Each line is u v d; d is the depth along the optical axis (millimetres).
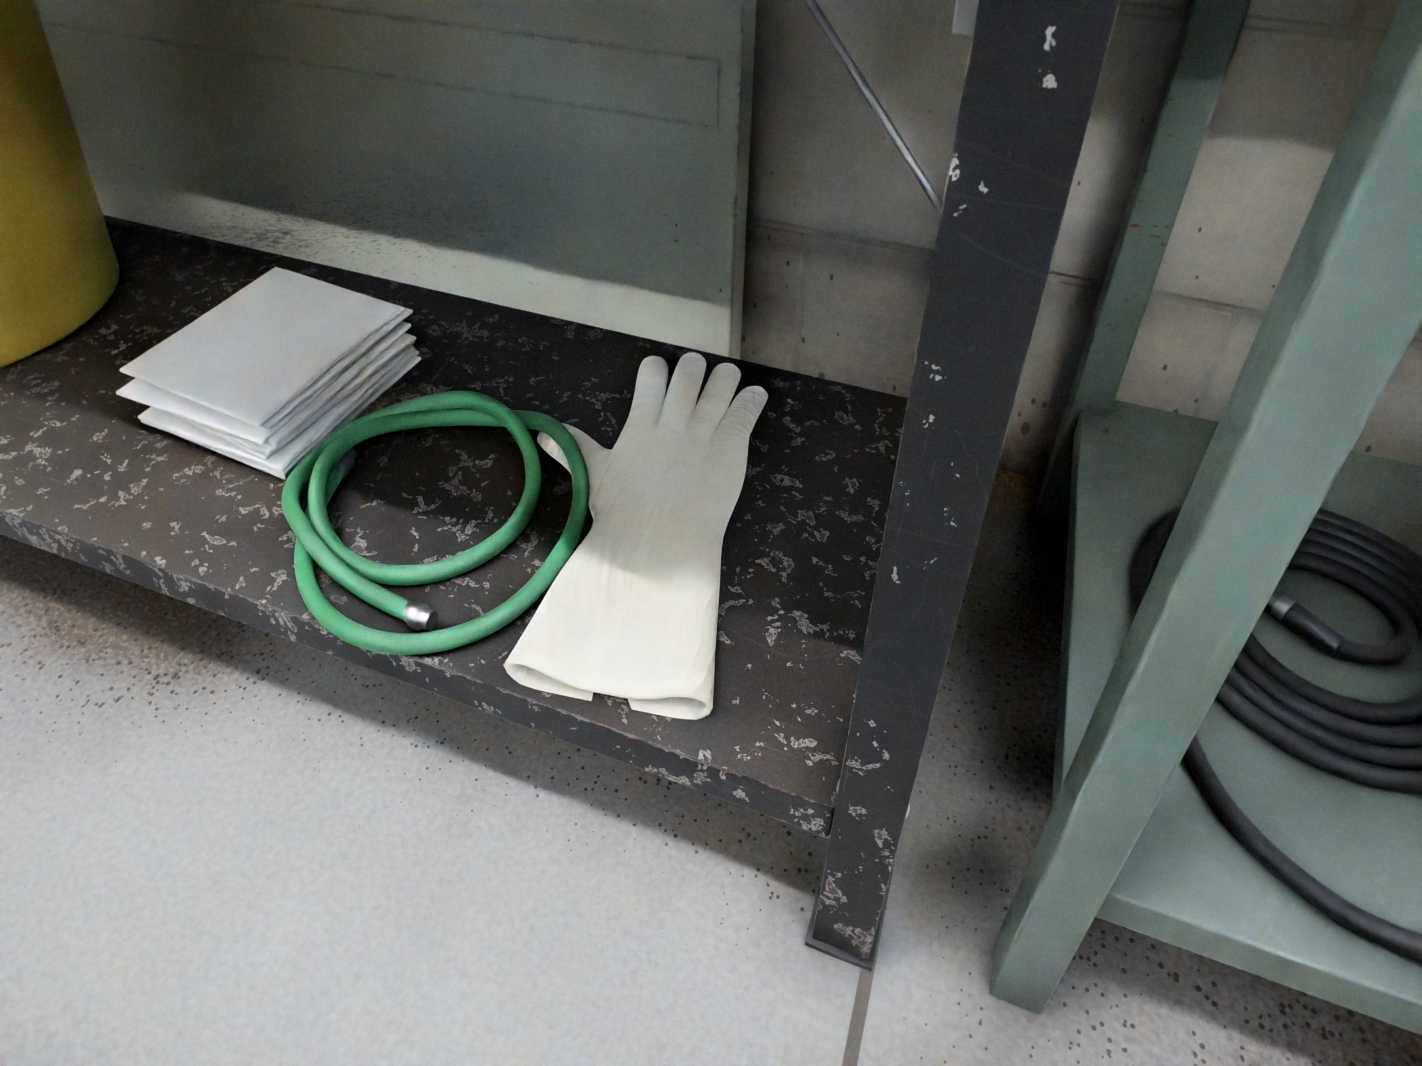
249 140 1009
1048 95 277
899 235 862
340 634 604
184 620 818
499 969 605
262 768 712
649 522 678
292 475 702
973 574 859
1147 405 867
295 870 654
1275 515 337
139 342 869
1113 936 621
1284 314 308
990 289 318
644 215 881
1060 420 908
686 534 665
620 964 608
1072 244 809
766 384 821
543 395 809
